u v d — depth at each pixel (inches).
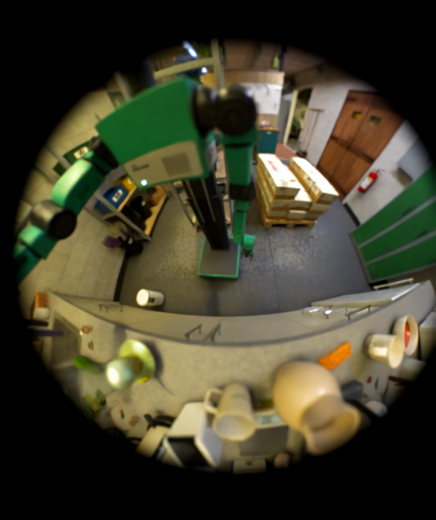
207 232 31.47
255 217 60.98
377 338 5.81
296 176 49.33
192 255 52.92
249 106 4.00
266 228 57.43
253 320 27.64
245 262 50.12
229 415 4.72
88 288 28.13
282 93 79.22
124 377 4.20
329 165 68.74
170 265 51.26
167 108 3.65
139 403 5.24
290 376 5.26
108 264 40.14
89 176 5.20
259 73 27.34
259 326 21.00
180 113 4.14
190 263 51.21
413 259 17.10
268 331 17.01
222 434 2.91
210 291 45.44
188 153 7.07
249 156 8.96
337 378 5.99
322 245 51.70
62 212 3.85
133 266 52.06
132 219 46.56
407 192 15.66
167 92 2.71
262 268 48.53
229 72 27.45
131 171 7.64
